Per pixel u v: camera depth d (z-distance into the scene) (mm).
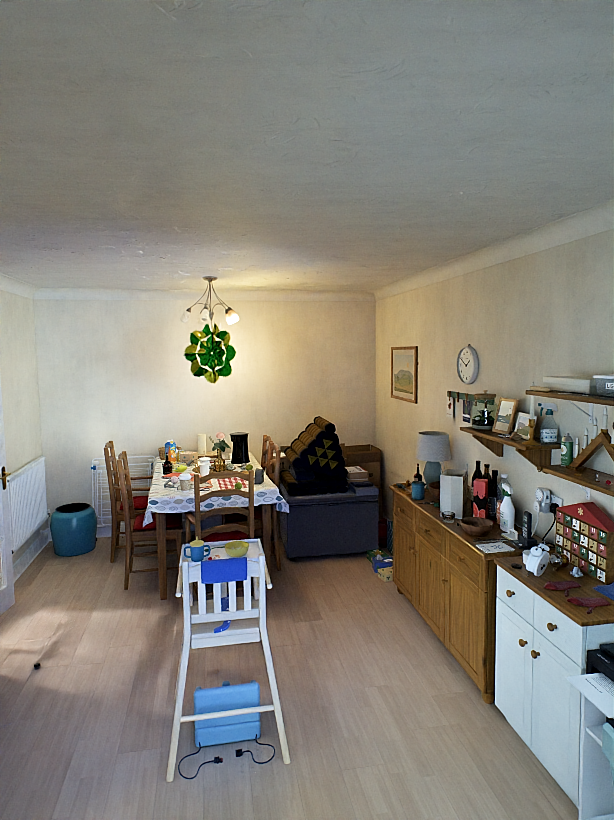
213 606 2653
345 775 2321
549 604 2198
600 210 2337
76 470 5251
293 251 3261
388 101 1310
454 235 2864
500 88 1255
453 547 3018
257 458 5556
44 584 4266
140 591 4112
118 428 5285
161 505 3836
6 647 3367
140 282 4630
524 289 2992
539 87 1254
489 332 3373
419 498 3592
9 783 2313
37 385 5099
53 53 1089
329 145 1583
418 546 3519
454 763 2382
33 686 2971
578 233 2540
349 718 2673
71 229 2623
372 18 984
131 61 1119
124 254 3301
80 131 1468
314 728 2606
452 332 3881
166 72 1163
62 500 5254
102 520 5337
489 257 3315
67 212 2306
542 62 1146
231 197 2103
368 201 2184
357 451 5312
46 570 4539
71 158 1669
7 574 3847
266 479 4320
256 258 3492
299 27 1007
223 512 3631
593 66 1167
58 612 3804
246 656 3220
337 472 4678
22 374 4702
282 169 1786
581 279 2539
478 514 3159
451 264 3755
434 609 3307
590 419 2498
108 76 1179
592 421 2491
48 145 1565
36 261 3527
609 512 2406
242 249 3178
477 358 3517
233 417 5474
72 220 2446
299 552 4620
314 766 2372
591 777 2029
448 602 3094
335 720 2660
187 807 2173
